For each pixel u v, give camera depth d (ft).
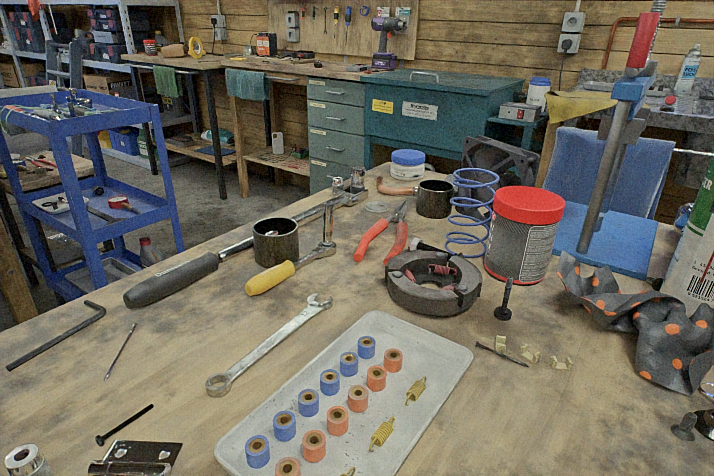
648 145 4.569
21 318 5.688
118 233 4.648
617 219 2.147
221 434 1.043
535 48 6.634
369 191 2.506
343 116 7.482
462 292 1.453
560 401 1.156
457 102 5.863
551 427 1.081
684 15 5.519
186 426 1.061
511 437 1.053
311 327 1.408
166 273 1.519
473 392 1.178
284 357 1.282
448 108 5.966
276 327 1.404
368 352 1.255
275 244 1.674
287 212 2.217
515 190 1.669
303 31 8.884
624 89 1.511
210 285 1.611
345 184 2.601
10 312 6.061
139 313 1.453
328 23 8.477
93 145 5.733
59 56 12.114
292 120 10.063
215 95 11.302
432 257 1.660
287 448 1.003
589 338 1.388
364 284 1.640
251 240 1.809
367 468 0.963
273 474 0.945
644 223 2.111
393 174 2.699
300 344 1.334
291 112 9.991
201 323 1.414
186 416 1.088
